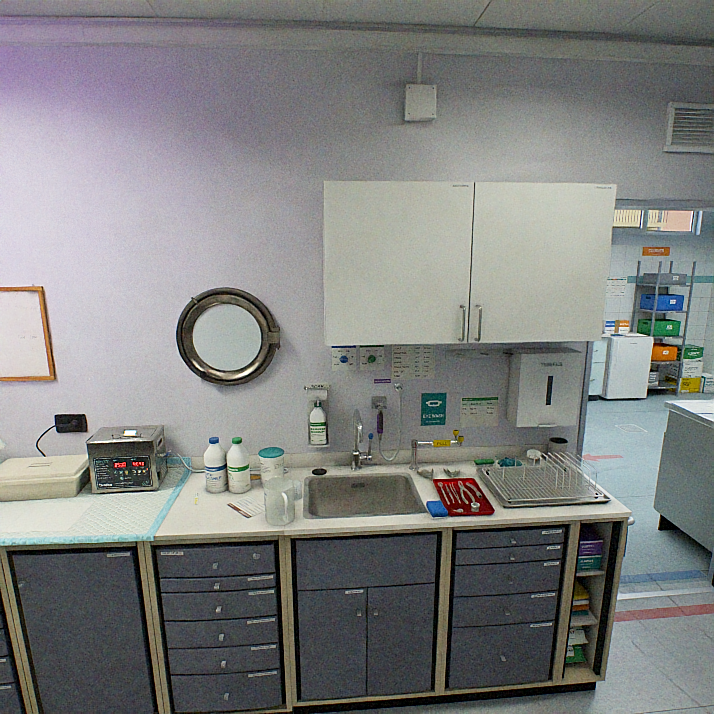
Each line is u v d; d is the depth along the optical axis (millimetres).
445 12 1759
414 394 2193
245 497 1929
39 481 1860
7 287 1937
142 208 1932
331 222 1715
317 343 2107
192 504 1877
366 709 1974
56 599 1690
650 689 2044
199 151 1904
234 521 1755
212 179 1931
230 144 1908
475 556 1801
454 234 1758
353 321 1797
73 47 1790
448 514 1786
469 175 2007
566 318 1861
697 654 2222
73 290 1978
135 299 2006
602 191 1767
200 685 1814
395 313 1803
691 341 6727
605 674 1974
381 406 2124
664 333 6267
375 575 1781
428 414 2216
